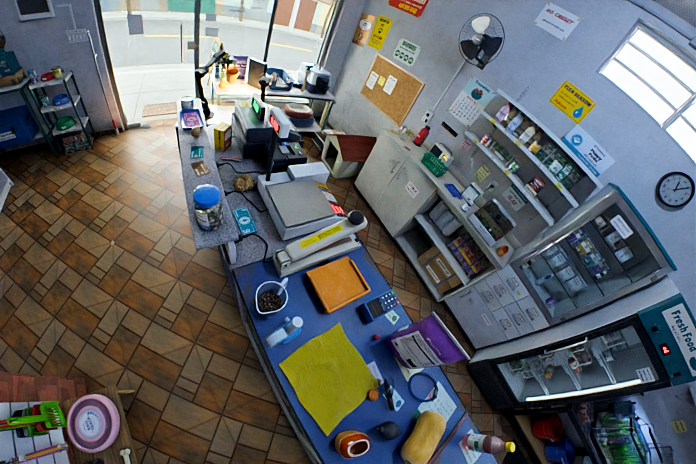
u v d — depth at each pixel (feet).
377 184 7.805
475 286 5.908
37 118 3.538
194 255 5.194
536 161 4.120
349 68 9.176
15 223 3.181
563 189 3.755
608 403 3.186
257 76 6.692
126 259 4.360
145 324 3.821
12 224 3.121
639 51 1.936
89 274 3.738
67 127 4.458
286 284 2.432
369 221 8.291
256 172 3.537
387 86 7.814
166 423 2.943
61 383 2.020
